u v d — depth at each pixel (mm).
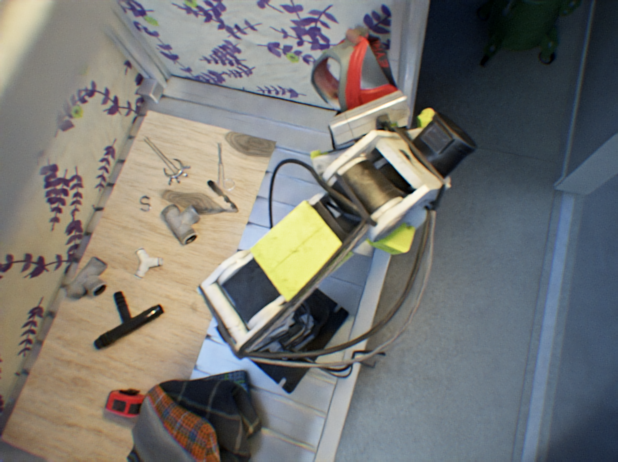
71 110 838
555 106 1786
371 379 1602
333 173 432
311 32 727
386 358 1614
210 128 982
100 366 868
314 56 789
